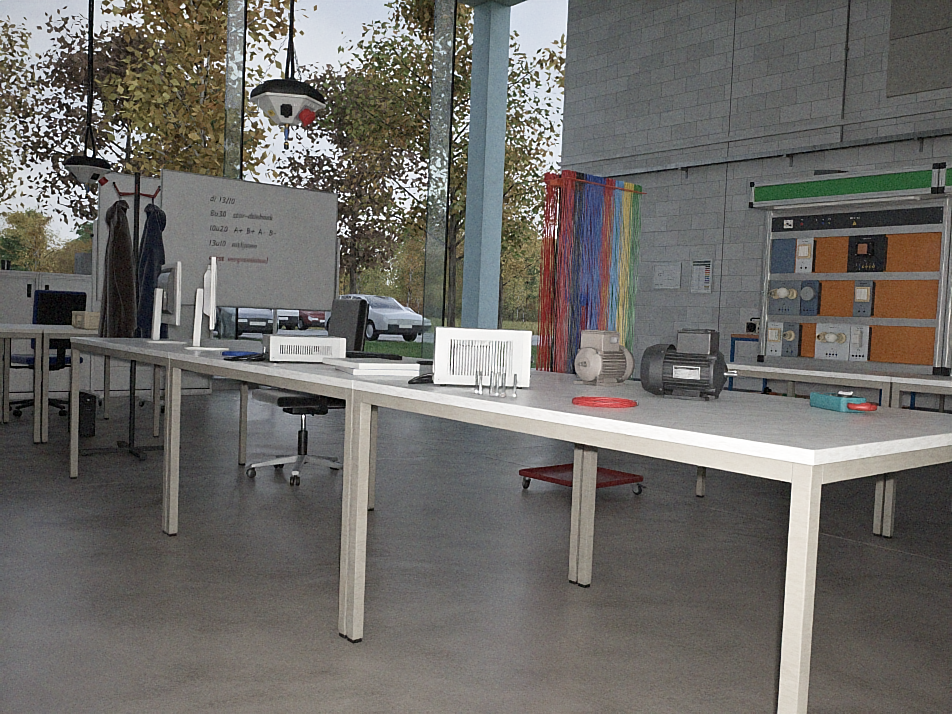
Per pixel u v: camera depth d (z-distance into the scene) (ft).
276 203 27.775
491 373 7.108
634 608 9.560
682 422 5.731
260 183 27.372
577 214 15.753
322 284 29.022
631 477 16.164
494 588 10.065
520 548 11.874
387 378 8.548
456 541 12.103
